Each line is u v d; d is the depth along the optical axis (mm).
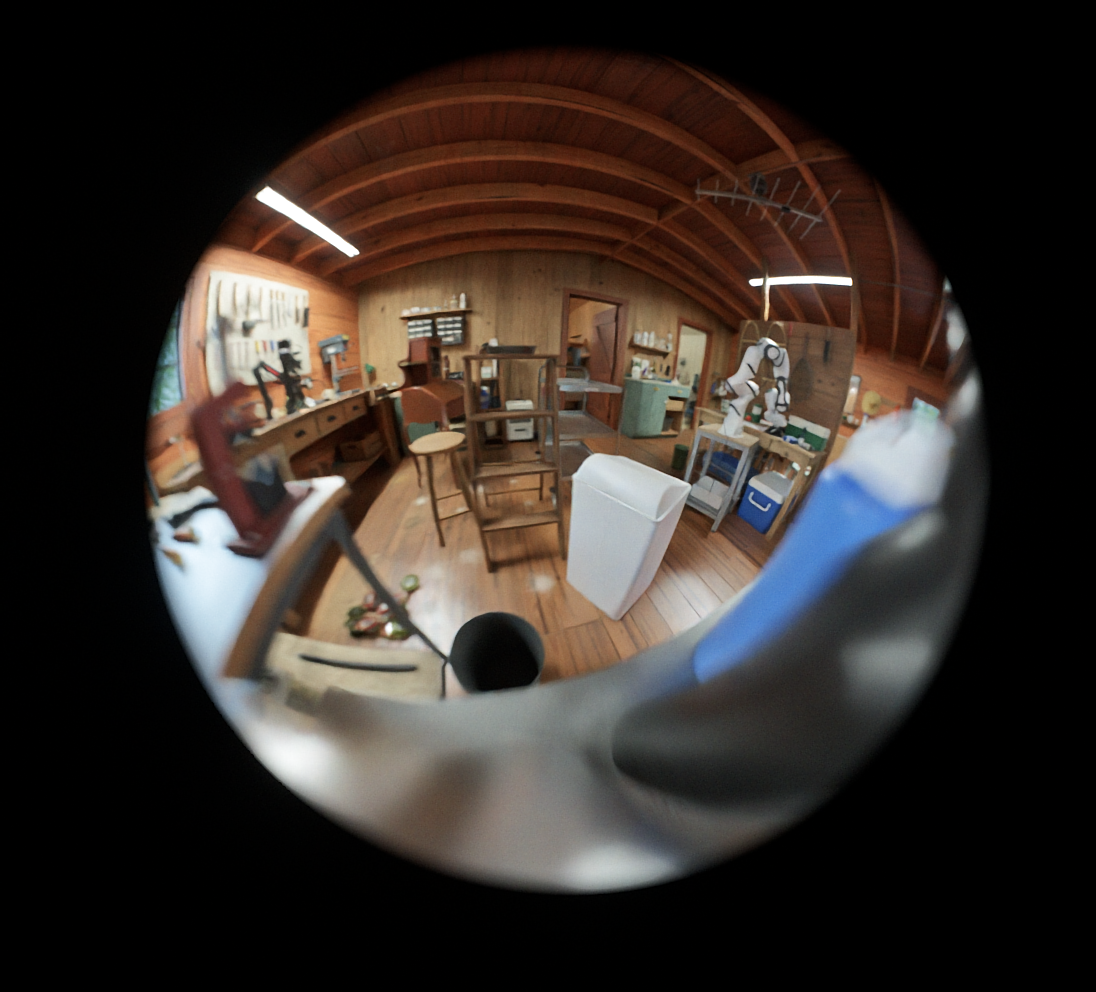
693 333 4245
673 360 3300
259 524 98
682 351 4872
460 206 925
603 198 990
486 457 2394
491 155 418
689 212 994
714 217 858
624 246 1712
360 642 545
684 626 799
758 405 1585
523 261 2040
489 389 2693
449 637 710
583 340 4287
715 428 1382
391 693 309
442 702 99
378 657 389
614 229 1475
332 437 1503
